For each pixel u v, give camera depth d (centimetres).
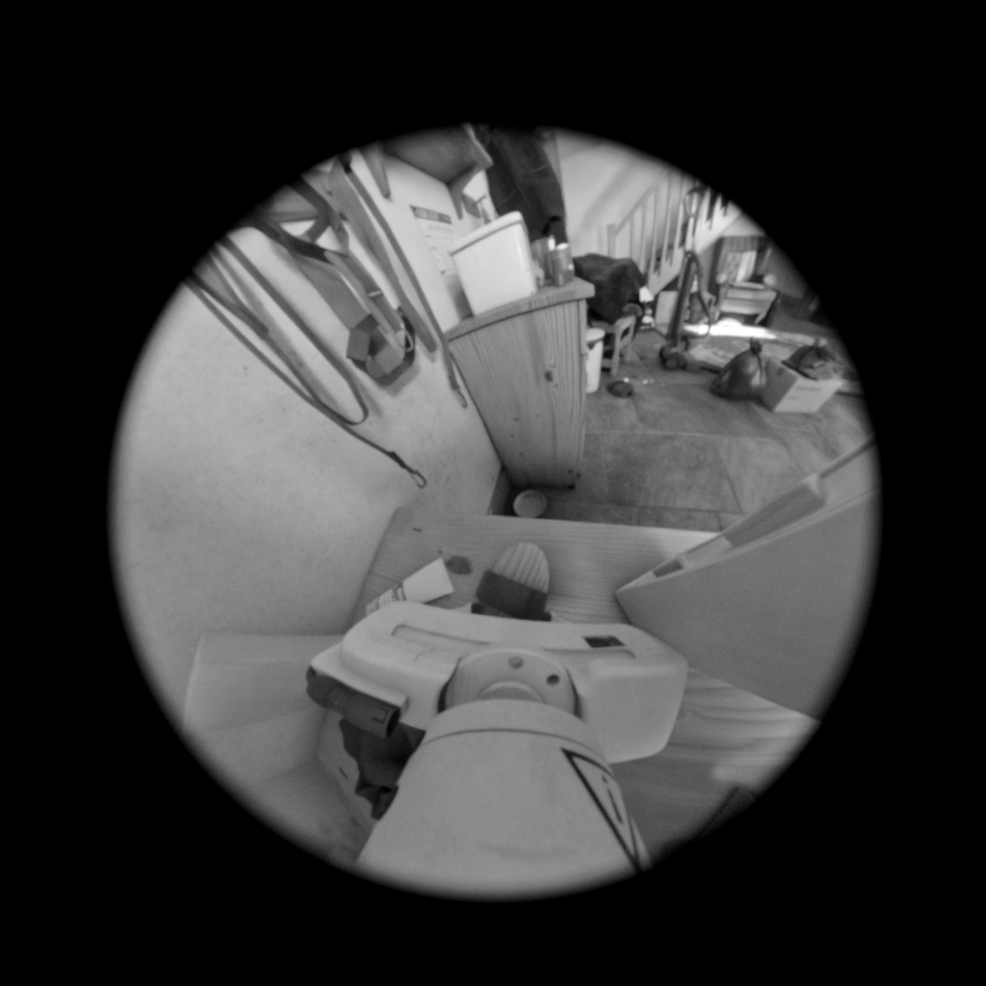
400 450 38.0
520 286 29.7
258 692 8.0
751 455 61.2
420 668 6.2
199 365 7.6
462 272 28.1
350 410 26.3
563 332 34.6
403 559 29.5
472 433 66.2
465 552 26.0
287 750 13.0
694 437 79.9
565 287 29.1
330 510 25.4
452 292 43.3
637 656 7.3
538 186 37.6
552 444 70.4
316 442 22.2
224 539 12.4
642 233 85.5
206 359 8.0
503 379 50.6
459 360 47.3
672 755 7.8
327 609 24.4
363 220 12.2
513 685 6.1
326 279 13.8
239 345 10.3
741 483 59.2
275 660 10.2
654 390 107.5
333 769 13.9
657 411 97.7
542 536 23.2
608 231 94.9
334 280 14.8
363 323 18.0
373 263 20.8
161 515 6.8
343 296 16.8
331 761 14.7
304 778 12.0
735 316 110.9
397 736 12.8
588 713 5.1
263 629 15.4
